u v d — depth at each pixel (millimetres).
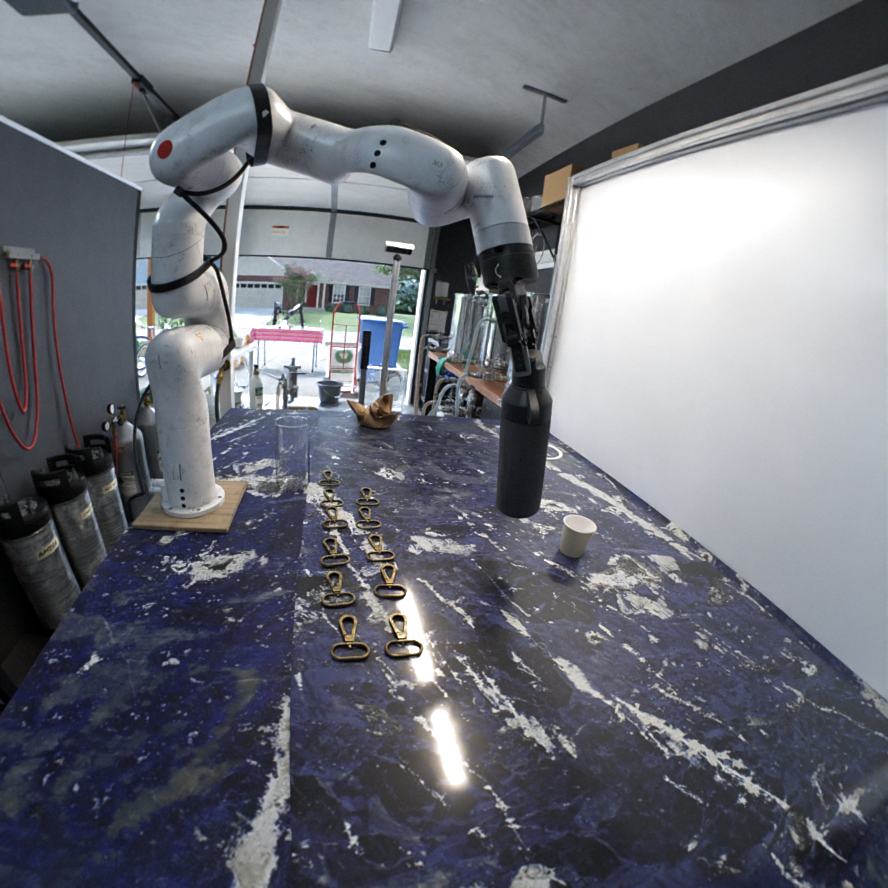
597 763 289
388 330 1171
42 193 818
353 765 271
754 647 435
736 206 580
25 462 990
